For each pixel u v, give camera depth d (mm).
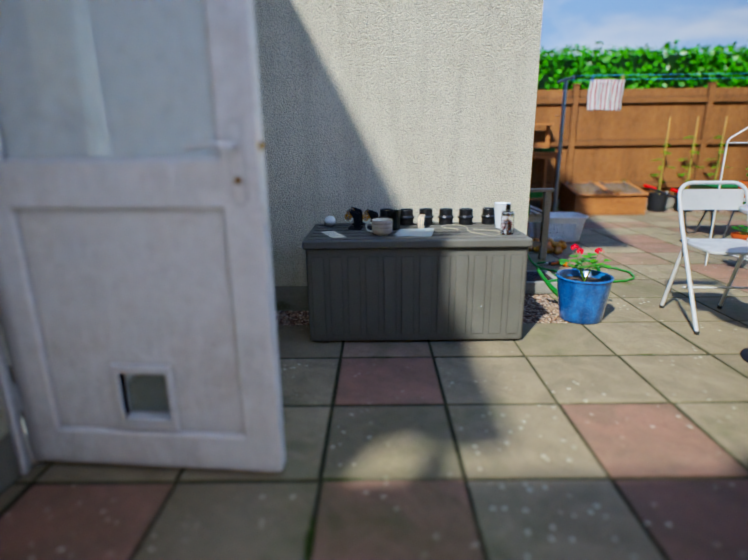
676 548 1268
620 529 1331
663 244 4961
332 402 2012
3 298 1474
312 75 2746
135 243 1402
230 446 1545
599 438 1739
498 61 2724
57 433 1592
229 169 1306
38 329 1500
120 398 1536
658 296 3313
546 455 1651
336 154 2863
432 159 2869
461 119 2808
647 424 1821
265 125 2820
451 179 2900
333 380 2190
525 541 1295
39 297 1478
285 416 1905
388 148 2852
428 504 1433
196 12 1230
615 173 7433
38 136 1353
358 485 1515
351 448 1700
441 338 2584
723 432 1765
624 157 7369
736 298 3252
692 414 1883
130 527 1359
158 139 1325
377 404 1988
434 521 1369
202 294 1427
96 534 1336
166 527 1359
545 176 7333
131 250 1409
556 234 5393
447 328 2564
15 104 1335
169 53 1262
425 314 2543
